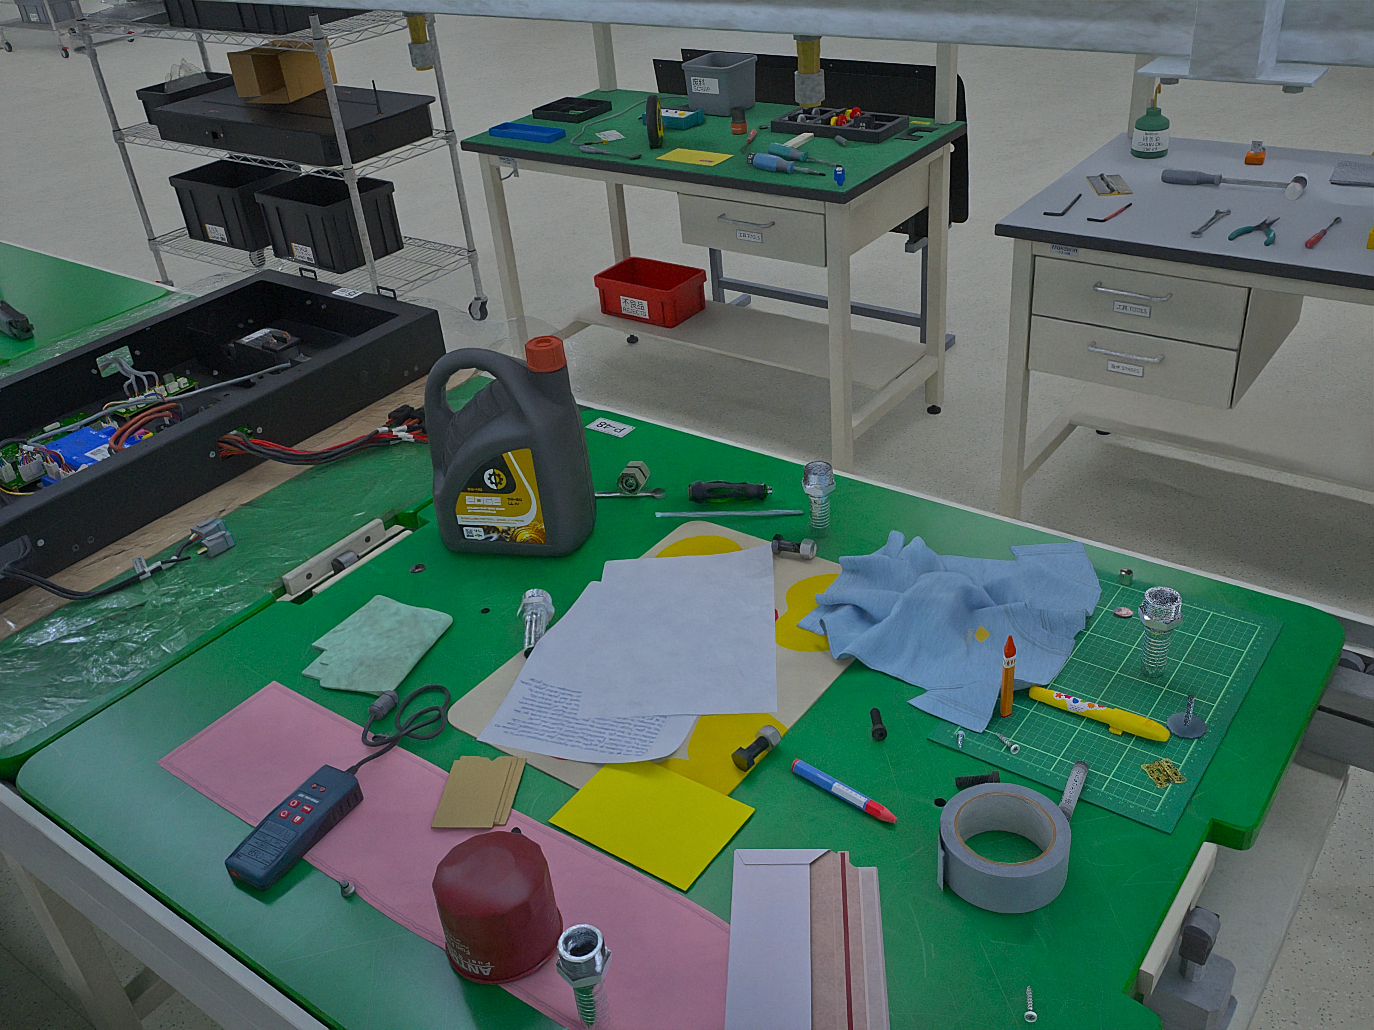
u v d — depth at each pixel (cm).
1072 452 325.8
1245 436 287.7
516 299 359.2
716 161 298.0
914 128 307.6
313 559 162.3
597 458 178.7
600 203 537.8
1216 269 233.2
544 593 145.2
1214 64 73.1
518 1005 101.6
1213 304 237.2
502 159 333.1
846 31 90.6
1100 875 107.8
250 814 122.9
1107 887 106.6
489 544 157.0
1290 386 346.2
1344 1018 182.1
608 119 341.1
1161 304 243.3
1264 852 125.4
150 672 144.3
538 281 464.5
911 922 105.3
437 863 115.3
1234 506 298.0
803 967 101.8
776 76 348.1
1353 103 568.9
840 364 297.4
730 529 159.2
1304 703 123.7
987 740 122.7
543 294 452.9
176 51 938.4
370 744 129.0
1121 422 298.1
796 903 107.5
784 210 286.5
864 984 100.3
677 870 111.7
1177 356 246.4
